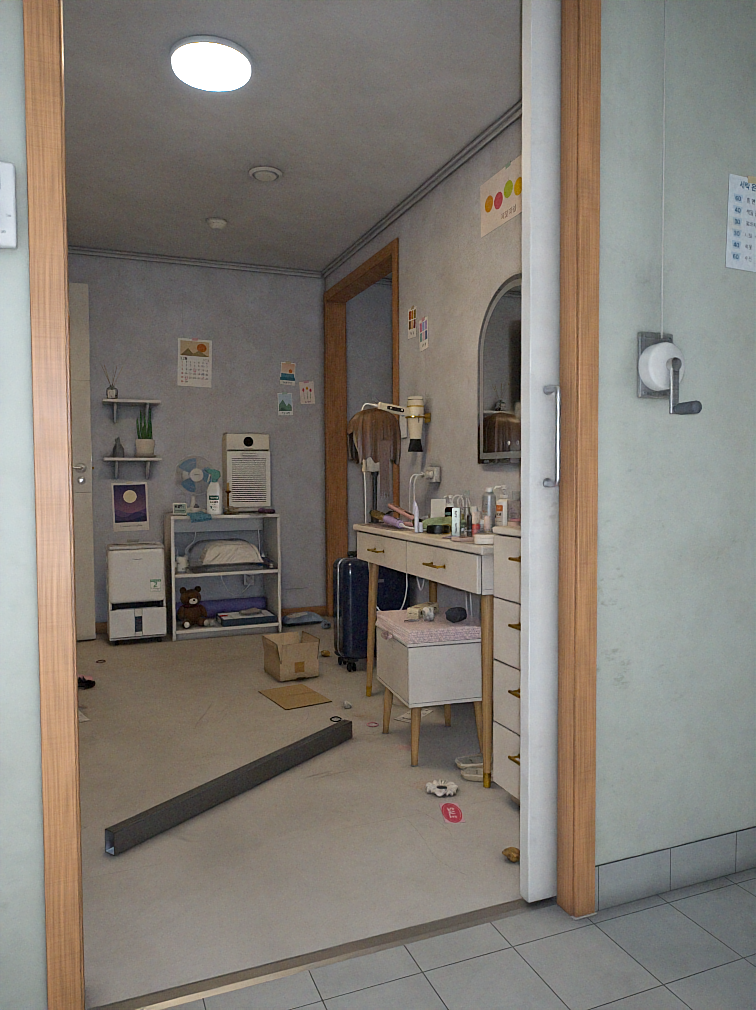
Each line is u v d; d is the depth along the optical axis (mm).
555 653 1600
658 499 1618
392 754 2492
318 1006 1311
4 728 1151
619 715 1600
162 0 2080
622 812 1613
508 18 2171
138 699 3122
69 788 1179
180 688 3280
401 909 1602
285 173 3275
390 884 1700
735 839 1736
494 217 2879
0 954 1160
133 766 2401
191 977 1389
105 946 1482
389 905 1618
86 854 1843
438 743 2591
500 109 2712
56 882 1177
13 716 1155
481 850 1852
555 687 1603
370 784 2251
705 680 1688
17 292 1135
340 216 3823
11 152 1125
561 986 1359
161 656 3865
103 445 4417
